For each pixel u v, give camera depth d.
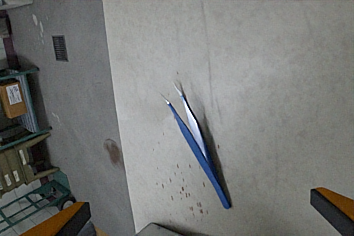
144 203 0.340
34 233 0.081
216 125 0.232
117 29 0.267
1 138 2.651
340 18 0.149
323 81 0.167
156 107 0.269
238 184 0.238
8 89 2.286
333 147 0.176
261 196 0.227
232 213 0.254
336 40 0.154
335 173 0.181
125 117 0.305
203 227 0.286
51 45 2.104
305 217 0.206
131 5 0.245
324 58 0.162
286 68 0.179
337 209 0.085
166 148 0.280
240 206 0.245
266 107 0.198
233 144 0.227
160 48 0.241
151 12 0.234
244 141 0.220
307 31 0.163
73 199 2.802
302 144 0.190
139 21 0.246
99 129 2.047
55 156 2.774
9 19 2.468
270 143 0.206
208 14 0.201
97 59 1.784
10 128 2.657
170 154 0.279
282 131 0.196
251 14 0.181
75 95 2.108
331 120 0.171
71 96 2.153
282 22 0.171
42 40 2.173
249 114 0.209
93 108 2.004
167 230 0.326
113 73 0.293
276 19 0.172
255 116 0.206
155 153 0.293
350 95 0.159
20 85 2.368
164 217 0.324
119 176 2.094
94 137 2.133
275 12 0.171
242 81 0.203
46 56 2.212
